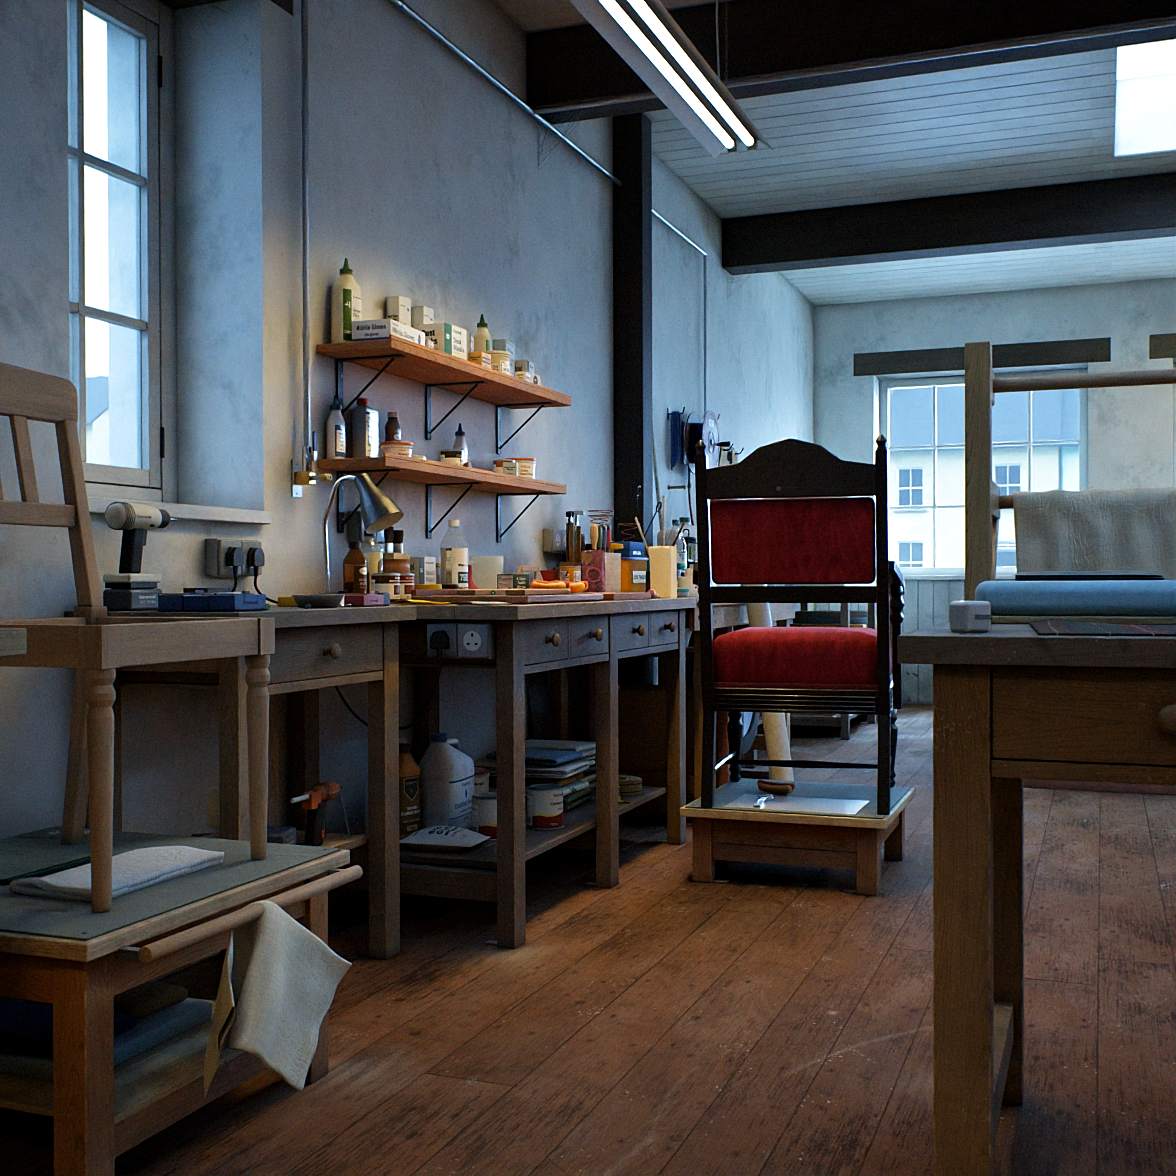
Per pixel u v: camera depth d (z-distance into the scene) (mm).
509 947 3348
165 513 2937
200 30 3548
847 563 3910
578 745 4541
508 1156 2140
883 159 6622
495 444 4823
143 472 3458
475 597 3499
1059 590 2060
